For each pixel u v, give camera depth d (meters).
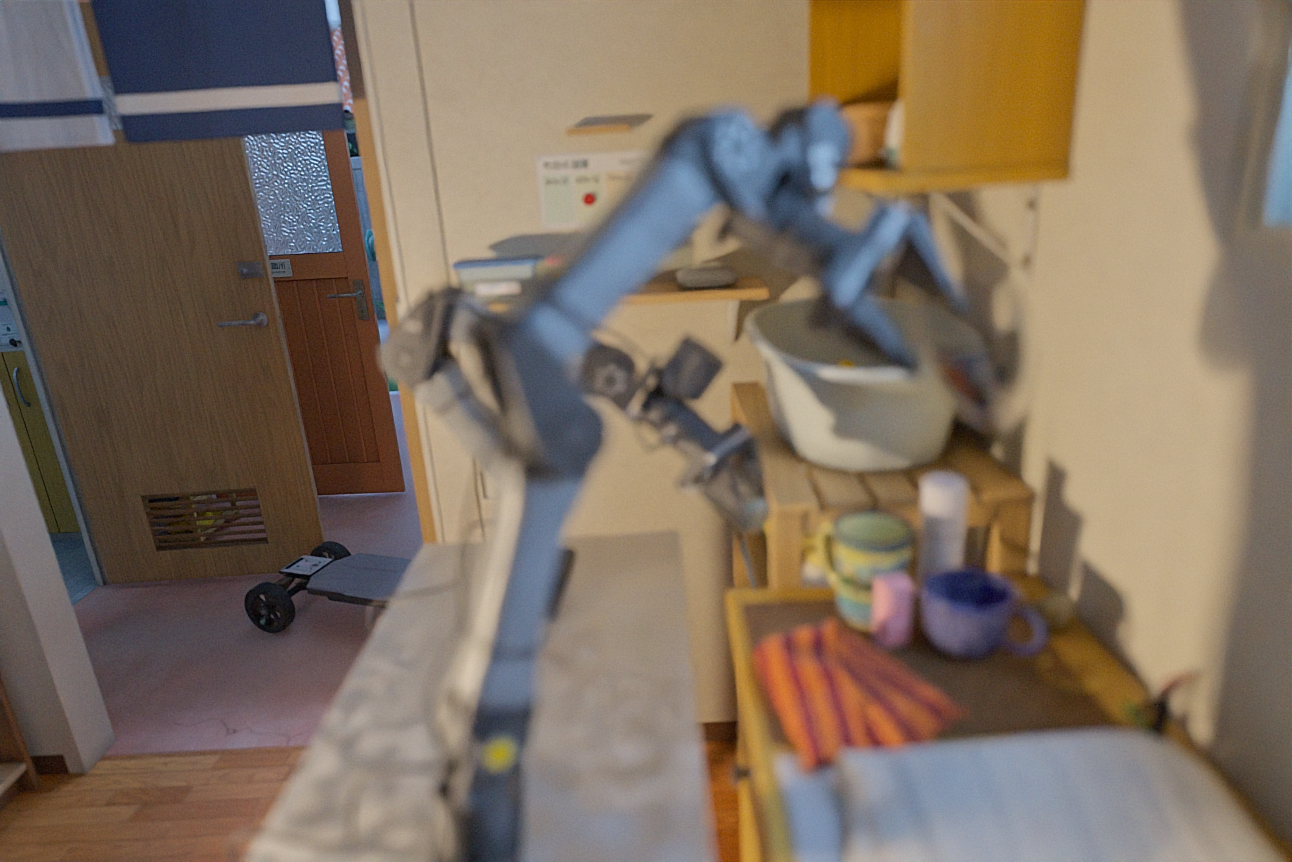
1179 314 0.774
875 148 1.184
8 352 3.137
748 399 1.556
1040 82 0.927
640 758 0.808
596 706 0.887
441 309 0.982
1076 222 0.954
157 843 1.847
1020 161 0.955
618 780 0.781
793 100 1.578
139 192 2.570
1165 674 0.827
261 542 2.995
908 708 0.797
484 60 1.550
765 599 1.060
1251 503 0.692
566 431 0.607
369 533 3.354
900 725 0.771
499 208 1.638
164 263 2.643
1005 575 1.129
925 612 0.916
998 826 0.631
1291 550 0.651
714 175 0.632
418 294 1.693
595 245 0.585
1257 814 0.690
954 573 0.950
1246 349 0.689
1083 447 0.965
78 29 1.502
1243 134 0.681
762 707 0.850
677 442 1.021
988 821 0.634
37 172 2.538
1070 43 0.914
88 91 1.512
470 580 1.170
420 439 1.930
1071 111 0.937
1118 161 0.862
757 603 1.043
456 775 0.690
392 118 1.582
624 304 1.533
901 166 0.960
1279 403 0.655
